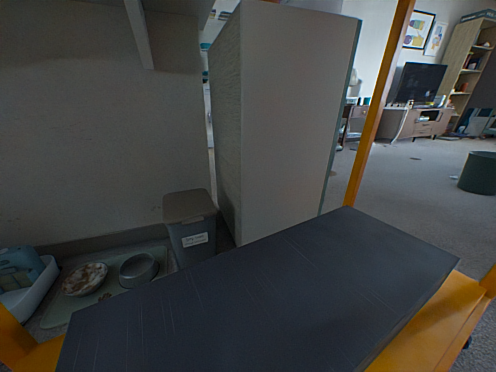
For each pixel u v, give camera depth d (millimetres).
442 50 2954
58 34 525
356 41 506
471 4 2778
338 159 2122
